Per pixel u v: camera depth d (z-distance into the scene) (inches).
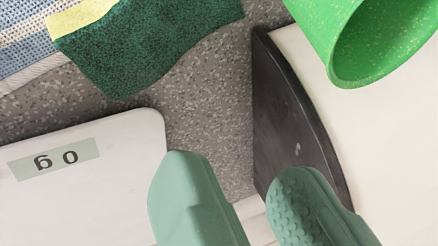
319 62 11.57
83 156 11.98
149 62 10.04
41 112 11.07
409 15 9.29
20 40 9.29
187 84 12.74
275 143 13.97
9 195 11.84
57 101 11.04
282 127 12.72
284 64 11.27
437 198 12.05
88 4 8.89
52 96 10.85
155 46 9.79
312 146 11.07
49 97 10.83
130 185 14.09
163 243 4.65
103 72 9.61
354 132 11.05
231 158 17.05
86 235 15.17
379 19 9.74
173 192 4.61
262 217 20.33
